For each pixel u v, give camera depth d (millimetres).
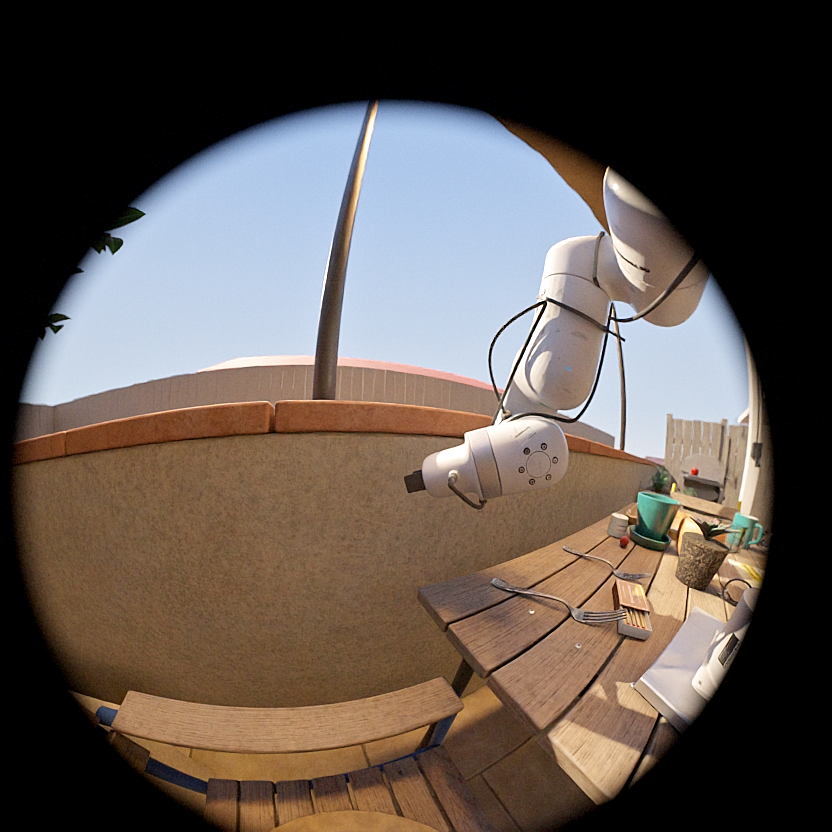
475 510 402
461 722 506
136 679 200
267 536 286
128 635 197
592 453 541
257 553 284
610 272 85
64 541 128
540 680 123
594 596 212
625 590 181
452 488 184
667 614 127
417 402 3058
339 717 144
